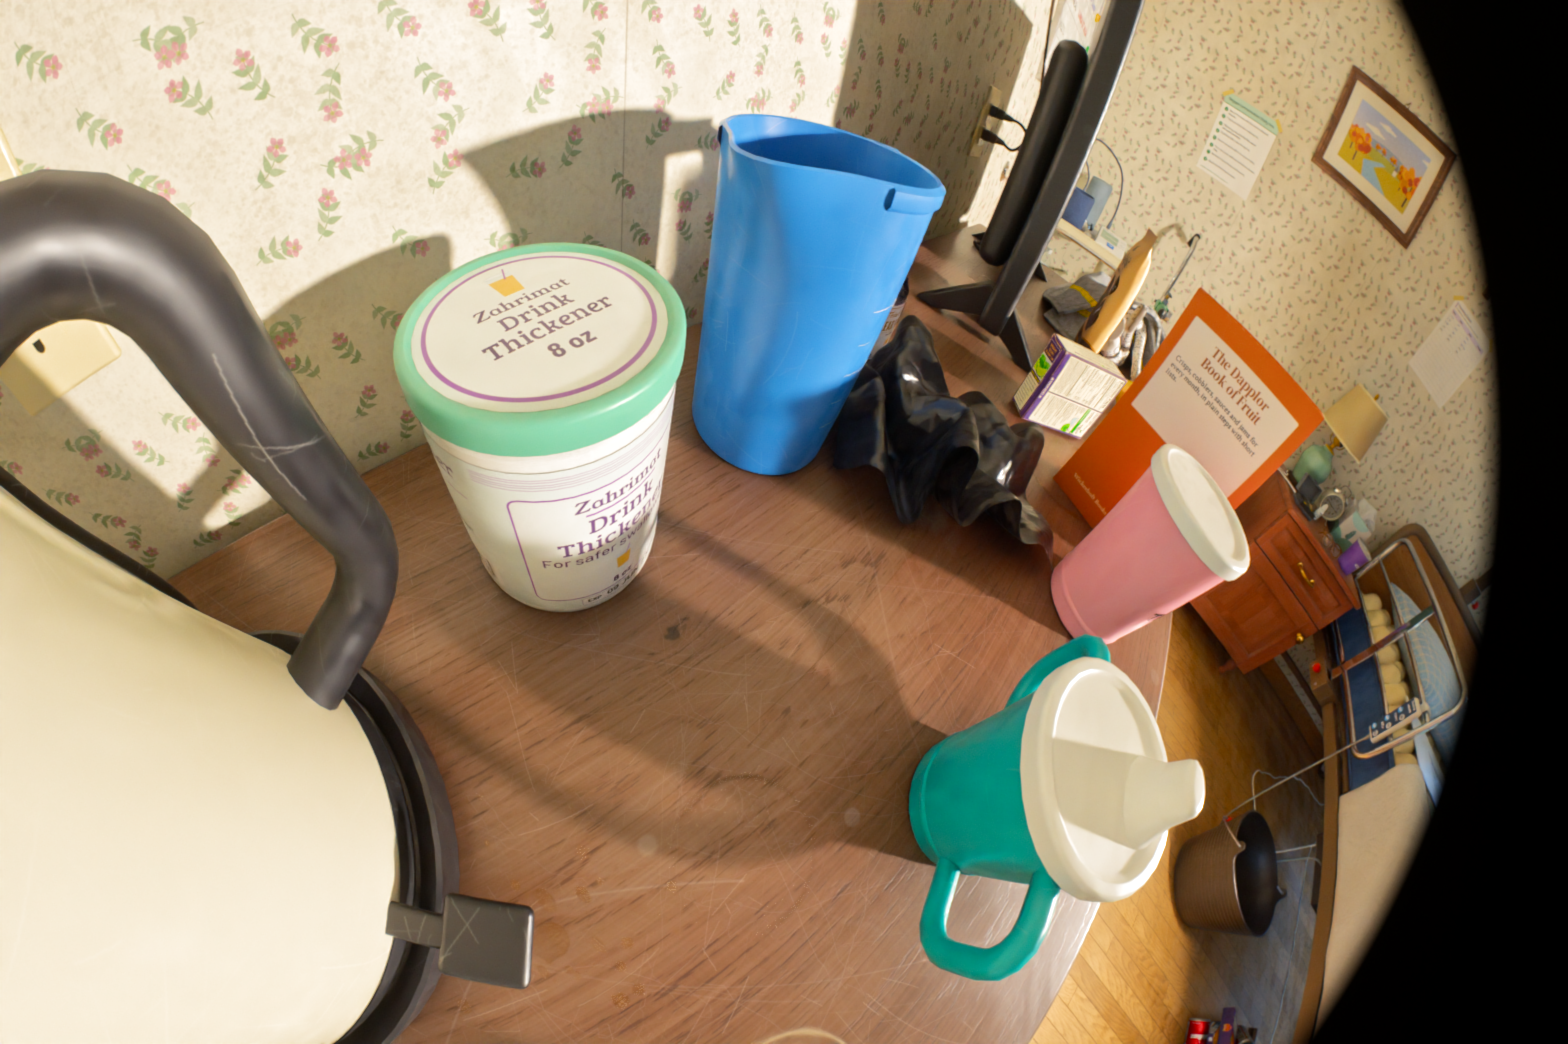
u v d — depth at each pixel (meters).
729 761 0.158
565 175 0.232
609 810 0.145
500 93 0.181
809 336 0.178
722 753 0.160
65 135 0.069
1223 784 0.444
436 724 0.162
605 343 0.130
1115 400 0.331
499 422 0.106
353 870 0.082
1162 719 0.656
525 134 0.203
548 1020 0.091
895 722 0.163
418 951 0.092
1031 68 0.468
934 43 0.314
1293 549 0.417
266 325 0.179
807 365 0.189
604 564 0.172
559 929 0.115
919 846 0.126
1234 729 0.529
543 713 0.169
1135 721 0.077
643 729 0.166
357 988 0.066
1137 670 0.155
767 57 0.245
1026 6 0.348
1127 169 0.838
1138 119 0.724
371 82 0.144
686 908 0.121
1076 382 0.253
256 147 0.130
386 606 0.132
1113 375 0.234
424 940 0.084
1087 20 0.471
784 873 0.127
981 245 0.341
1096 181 0.893
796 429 0.221
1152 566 0.125
